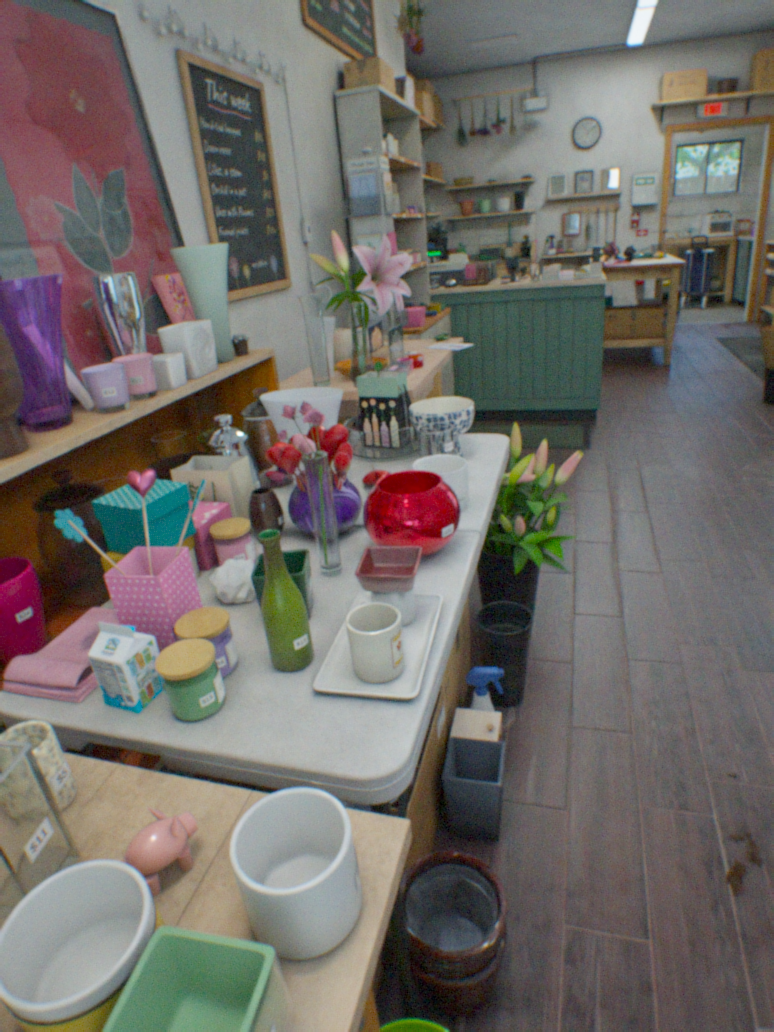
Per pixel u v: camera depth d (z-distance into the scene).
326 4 2.770
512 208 7.284
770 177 6.435
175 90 1.779
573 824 1.404
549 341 4.013
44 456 1.020
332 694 0.795
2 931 0.441
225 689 0.823
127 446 1.630
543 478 2.014
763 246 6.737
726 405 4.218
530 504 1.898
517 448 1.986
